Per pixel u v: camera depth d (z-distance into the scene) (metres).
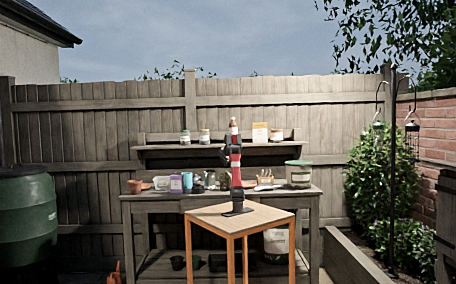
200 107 2.794
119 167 2.808
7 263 2.238
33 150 2.831
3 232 2.201
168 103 2.766
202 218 1.747
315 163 2.797
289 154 2.823
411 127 1.719
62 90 2.792
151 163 2.804
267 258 2.464
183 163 2.802
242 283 2.294
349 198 2.844
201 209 1.924
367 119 2.798
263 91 2.787
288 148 2.689
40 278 2.390
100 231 2.850
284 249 2.439
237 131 2.622
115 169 2.809
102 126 2.807
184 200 2.217
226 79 2.772
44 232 2.363
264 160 2.797
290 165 2.290
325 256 2.809
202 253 2.700
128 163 2.805
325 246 2.810
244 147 2.690
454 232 1.373
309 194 2.210
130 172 2.844
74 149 2.832
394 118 1.928
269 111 2.793
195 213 1.845
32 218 2.285
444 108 2.145
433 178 2.277
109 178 2.848
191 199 2.217
